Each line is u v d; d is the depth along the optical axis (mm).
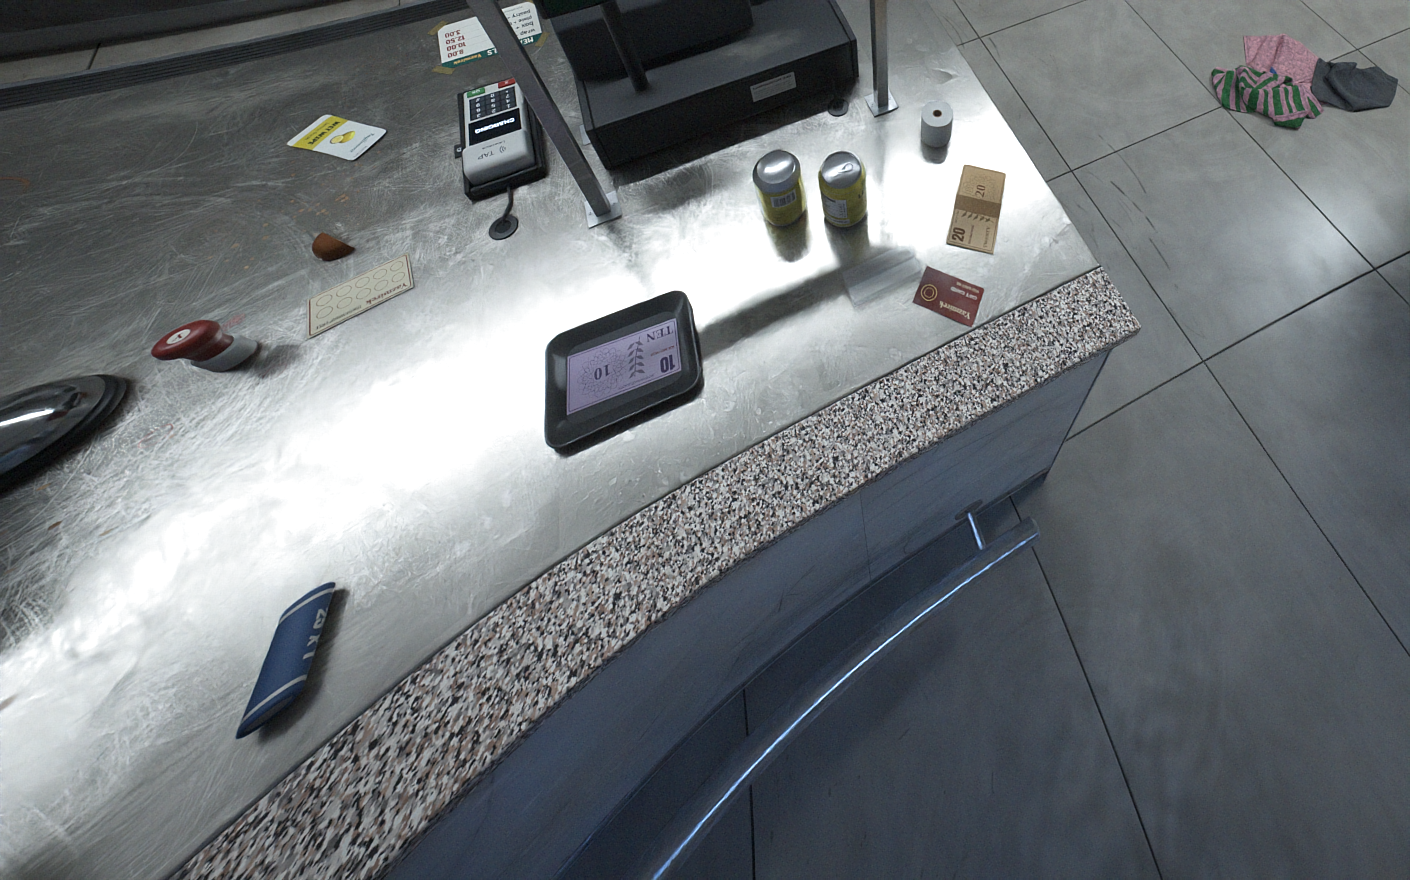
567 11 967
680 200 1125
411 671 821
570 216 1105
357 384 968
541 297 1027
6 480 945
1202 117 2352
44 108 1236
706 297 1029
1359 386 1850
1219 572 1610
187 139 1195
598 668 812
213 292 1049
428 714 805
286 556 880
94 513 926
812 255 1071
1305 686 1537
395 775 791
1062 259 1077
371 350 991
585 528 867
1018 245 1089
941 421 935
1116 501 1670
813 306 1023
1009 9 2642
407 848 779
